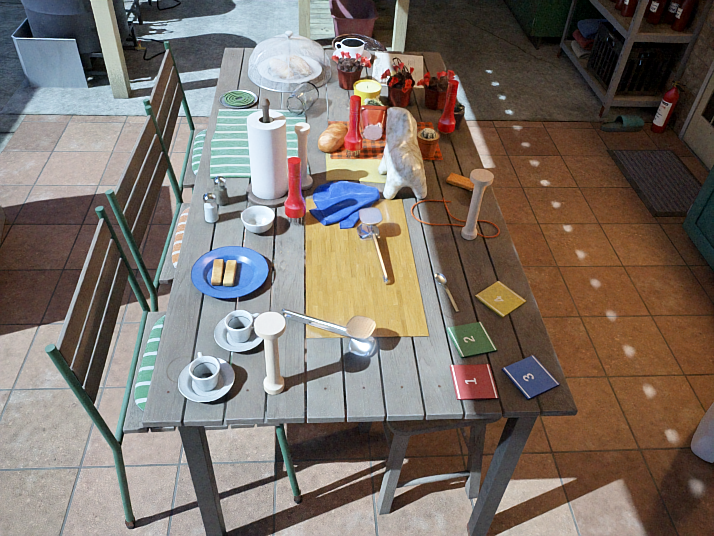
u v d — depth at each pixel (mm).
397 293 1526
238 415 1247
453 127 2045
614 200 3160
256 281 1512
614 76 3630
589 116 3812
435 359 1380
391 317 1465
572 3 4194
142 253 2685
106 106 3604
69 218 2834
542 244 2867
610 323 2514
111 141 3330
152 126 2017
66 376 1312
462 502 1914
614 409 2202
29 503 1844
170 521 1826
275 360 1226
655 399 2243
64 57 3620
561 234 2930
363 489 1930
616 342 2439
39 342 2294
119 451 1528
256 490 1910
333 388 1308
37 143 3280
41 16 3508
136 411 1577
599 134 3654
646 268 2779
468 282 1572
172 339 1385
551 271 2731
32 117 3472
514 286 1569
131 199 1792
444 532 1842
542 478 1989
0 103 3568
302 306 1479
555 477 1994
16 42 3547
